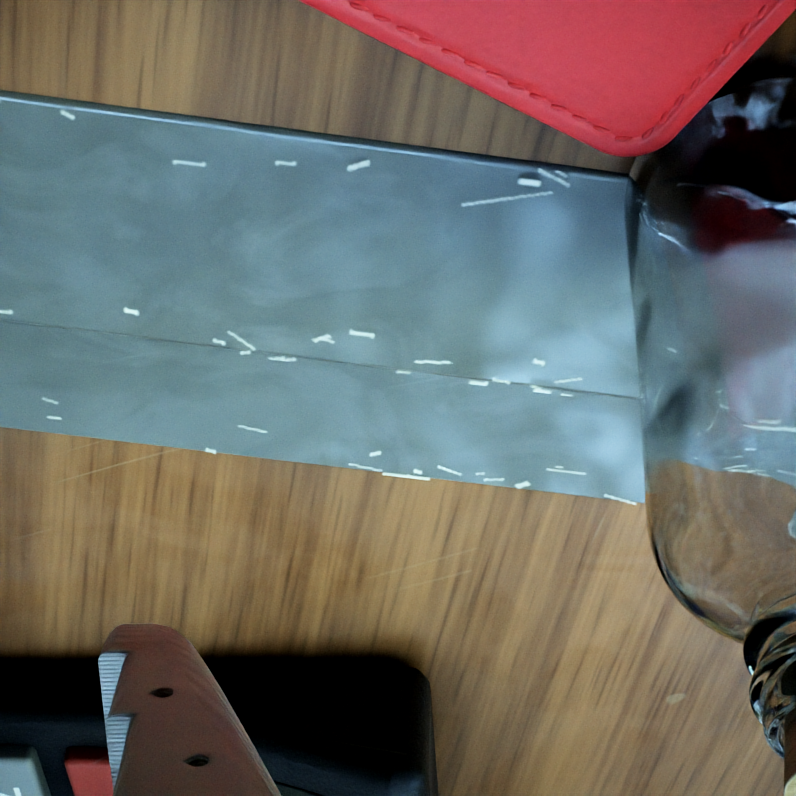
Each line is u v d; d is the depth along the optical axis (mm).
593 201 294
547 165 290
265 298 310
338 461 370
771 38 273
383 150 288
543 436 364
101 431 366
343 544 389
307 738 400
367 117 285
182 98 283
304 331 315
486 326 313
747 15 247
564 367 319
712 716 427
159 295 310
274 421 363
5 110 285
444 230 299
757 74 277
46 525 387
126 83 282
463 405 358
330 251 302
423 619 405
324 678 409
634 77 254
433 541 387
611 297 307
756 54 275
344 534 386
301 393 357
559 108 258
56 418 363
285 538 388
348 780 396
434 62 254
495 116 284
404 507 380
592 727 431
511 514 381
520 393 356
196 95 283
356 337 315
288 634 410
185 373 354
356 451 368
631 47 251
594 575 393
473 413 360
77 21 274
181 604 404
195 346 349
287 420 362
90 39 276
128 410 362
